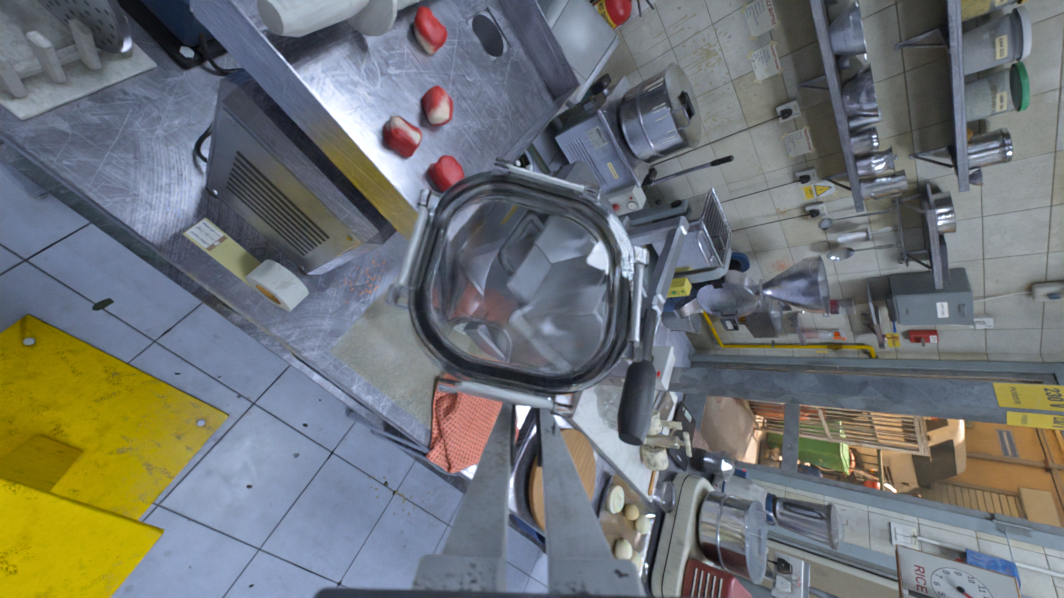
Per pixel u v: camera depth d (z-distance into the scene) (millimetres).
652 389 384
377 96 356
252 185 420
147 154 489
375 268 683
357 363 641
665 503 1274
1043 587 1680
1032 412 420
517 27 505
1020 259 1930
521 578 1895
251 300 548
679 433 1402
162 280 1103
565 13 1324
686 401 3361
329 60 328
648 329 440
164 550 1043
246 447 1194
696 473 1504
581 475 959
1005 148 1518
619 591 87
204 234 518
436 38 386
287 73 267
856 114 1654
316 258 498
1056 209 1728
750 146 2136
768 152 2115
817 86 1807
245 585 1154
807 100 1864
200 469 1113
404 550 1504
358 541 1390
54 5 421
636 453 1170
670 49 1978
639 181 1956
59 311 963
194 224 513
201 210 520
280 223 464
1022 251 1902
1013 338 2228
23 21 424
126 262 1056
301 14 266
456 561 95
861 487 2272
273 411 1255
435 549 1597
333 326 622
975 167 1603
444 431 709
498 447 143
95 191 453
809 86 1783
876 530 2109
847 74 1726
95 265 1015
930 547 1951
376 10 324
